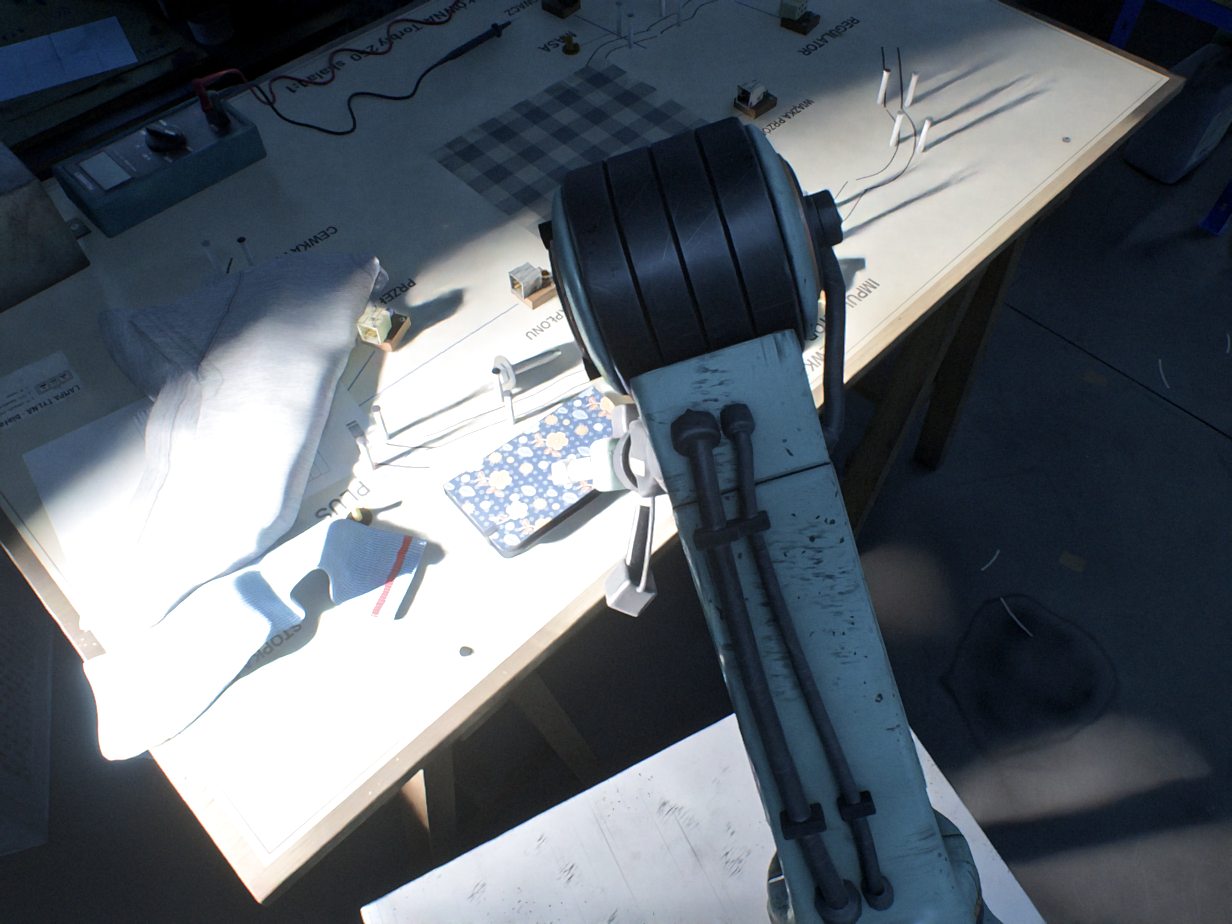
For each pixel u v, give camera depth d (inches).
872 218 38.44
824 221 10.29
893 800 10.40
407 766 25.95
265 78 43.79
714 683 60.31
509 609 28.60
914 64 44.46
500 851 25.33
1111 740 58.28
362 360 34.15
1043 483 68.94
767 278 9.49
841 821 10.48
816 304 10.14
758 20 46.52
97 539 29.94
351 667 27.55
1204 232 83.99
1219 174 88.44
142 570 28.83
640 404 10.00
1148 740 58.28
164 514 30.21
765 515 9.83
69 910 52.79
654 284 9.53
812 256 9.92
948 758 57.64
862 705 10.29
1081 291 79.88
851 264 36.94
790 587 10.17
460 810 55.87
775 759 10.15
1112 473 69.44
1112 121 42.04
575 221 9.66
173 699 26.81
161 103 82.74
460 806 56.00
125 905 52.94
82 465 31.53
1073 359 75.63
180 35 87.25
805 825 10.16
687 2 47.42
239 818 25.15
